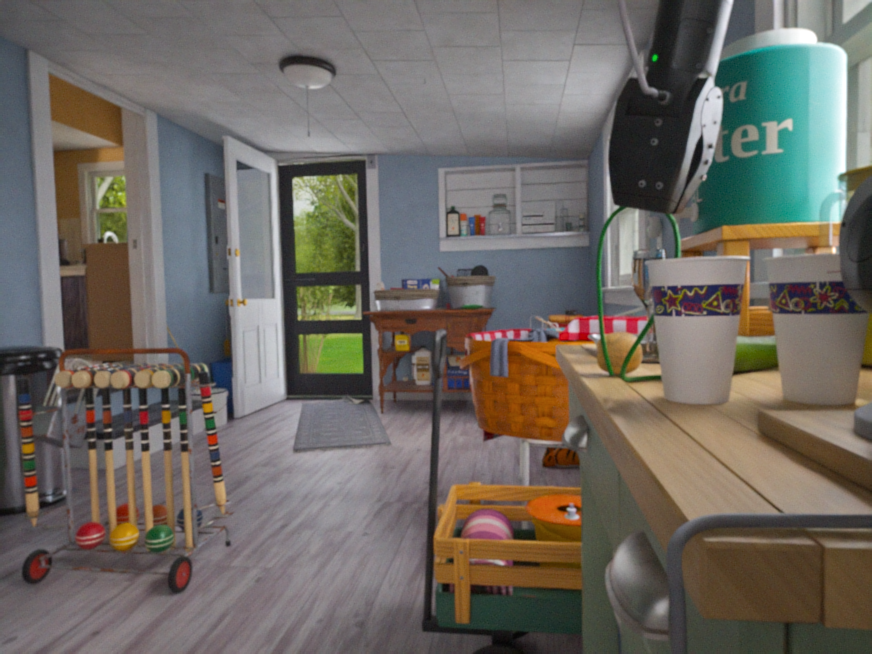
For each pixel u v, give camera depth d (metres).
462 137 4.189
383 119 3.834
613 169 0.610
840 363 0.464
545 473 2.825
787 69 0.780
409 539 2.097
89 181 6.540
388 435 3.679
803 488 0.278
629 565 0.385
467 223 4.909
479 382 1.795
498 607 1.142
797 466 0.312
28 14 2.520
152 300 3.896
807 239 0.812
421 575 1.825
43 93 2.998
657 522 0.292
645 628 0.345
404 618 1.583
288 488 2.696
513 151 4.523
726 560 0.220
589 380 0.634
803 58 0.777
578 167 4.765
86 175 6.496
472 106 3.473
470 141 4.286
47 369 2.517
